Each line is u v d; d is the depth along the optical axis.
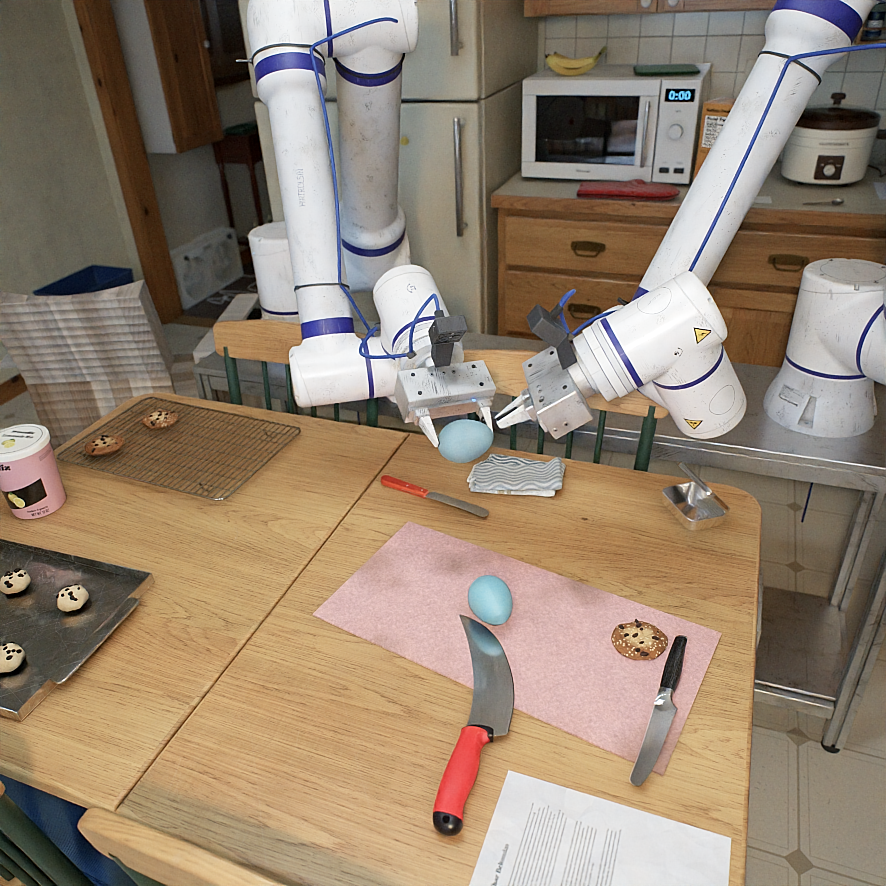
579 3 2.288
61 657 1.032
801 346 1.396
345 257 1.706
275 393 1.745
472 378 1.079
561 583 1.110
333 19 1.188
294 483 1.364
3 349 3.273
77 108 3.436
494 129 2.367
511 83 2.454
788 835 1.545
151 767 0.883
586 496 1.294
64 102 3.367
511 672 0.968
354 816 0.821
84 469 1.434
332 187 1.229
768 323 2.293
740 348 2.362
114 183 3.663
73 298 1.833
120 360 1.974
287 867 0.777
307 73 1.185
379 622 1.060
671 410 1.037
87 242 3.605
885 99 2.407
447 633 1.037
